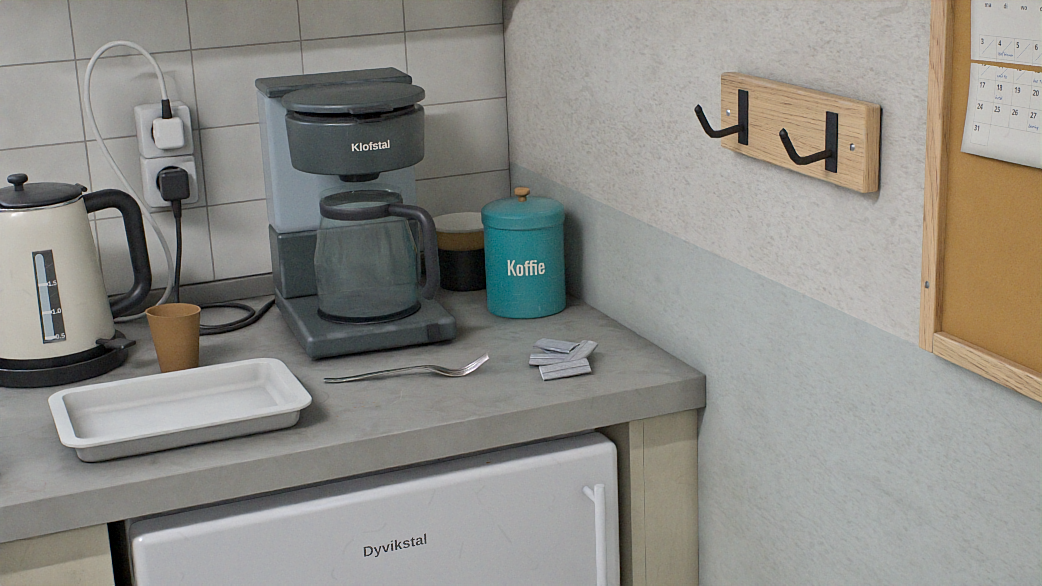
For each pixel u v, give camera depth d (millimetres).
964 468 1315
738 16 1560
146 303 2067
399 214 1839
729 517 1740
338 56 2090
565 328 1931
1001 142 1181
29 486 1507
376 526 1632
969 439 1303
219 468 1541
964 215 1245
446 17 2136
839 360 1476
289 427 1634
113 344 1809
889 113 1342
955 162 1246
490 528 1688
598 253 1977
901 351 1378
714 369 1722
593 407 1694
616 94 1857
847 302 1448
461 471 1664
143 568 1543
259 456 1558
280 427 1624
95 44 1962
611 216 1923
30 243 1768
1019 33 1151
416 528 1652
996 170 1200
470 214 2169
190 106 2029
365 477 1656
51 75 1950
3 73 1927
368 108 1756
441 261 2109
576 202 2020
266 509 1587
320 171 1797
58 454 1586
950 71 1233
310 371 1809
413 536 1653
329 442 1588
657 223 1804
